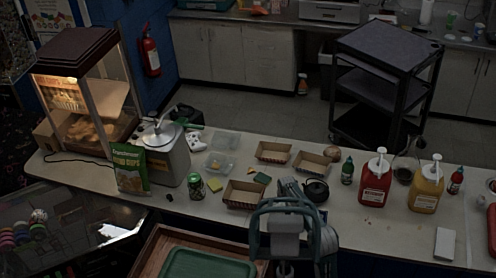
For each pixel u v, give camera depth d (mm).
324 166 2143
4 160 3847
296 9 3864
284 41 3816
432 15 3647
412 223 1821
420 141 3513
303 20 3672
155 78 4018
